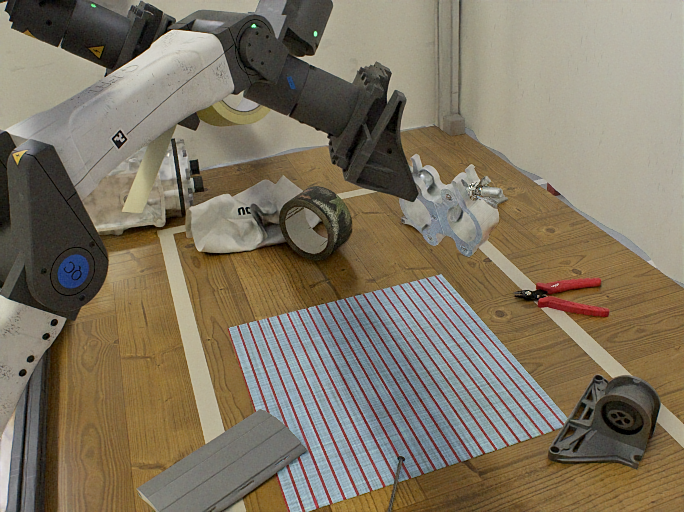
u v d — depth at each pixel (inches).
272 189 51.00
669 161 38.31
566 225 45.97
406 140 60.56
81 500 28.93
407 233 46.52
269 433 30.56
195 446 31.22
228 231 46.25
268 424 31.02
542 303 38.16
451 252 44.05
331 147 28.29
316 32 26.65
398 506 27.66
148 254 46.52
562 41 45.61
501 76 53.94
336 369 35.06
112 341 38.43
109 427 32.61
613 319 37.00
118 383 35.32
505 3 50.91
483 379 33.65
